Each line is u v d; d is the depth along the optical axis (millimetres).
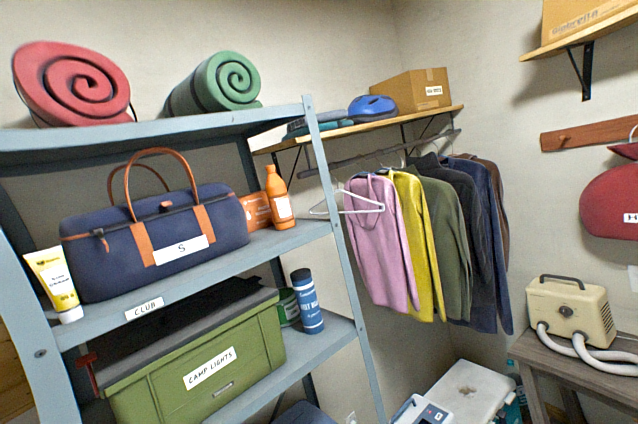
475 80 1675
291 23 1493
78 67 689
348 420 1698
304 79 1537
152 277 806
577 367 1403
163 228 822
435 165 1534
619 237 1335
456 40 1689
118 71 725
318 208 1589
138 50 1127
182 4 1213
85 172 1038
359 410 1756
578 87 1409
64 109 675
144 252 789
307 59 1547
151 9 1154
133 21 1121
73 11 1040
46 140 613
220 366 849
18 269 593
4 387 950
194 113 958
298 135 1261
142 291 764
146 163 1138
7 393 954
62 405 634
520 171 1642
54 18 1017
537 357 1475
